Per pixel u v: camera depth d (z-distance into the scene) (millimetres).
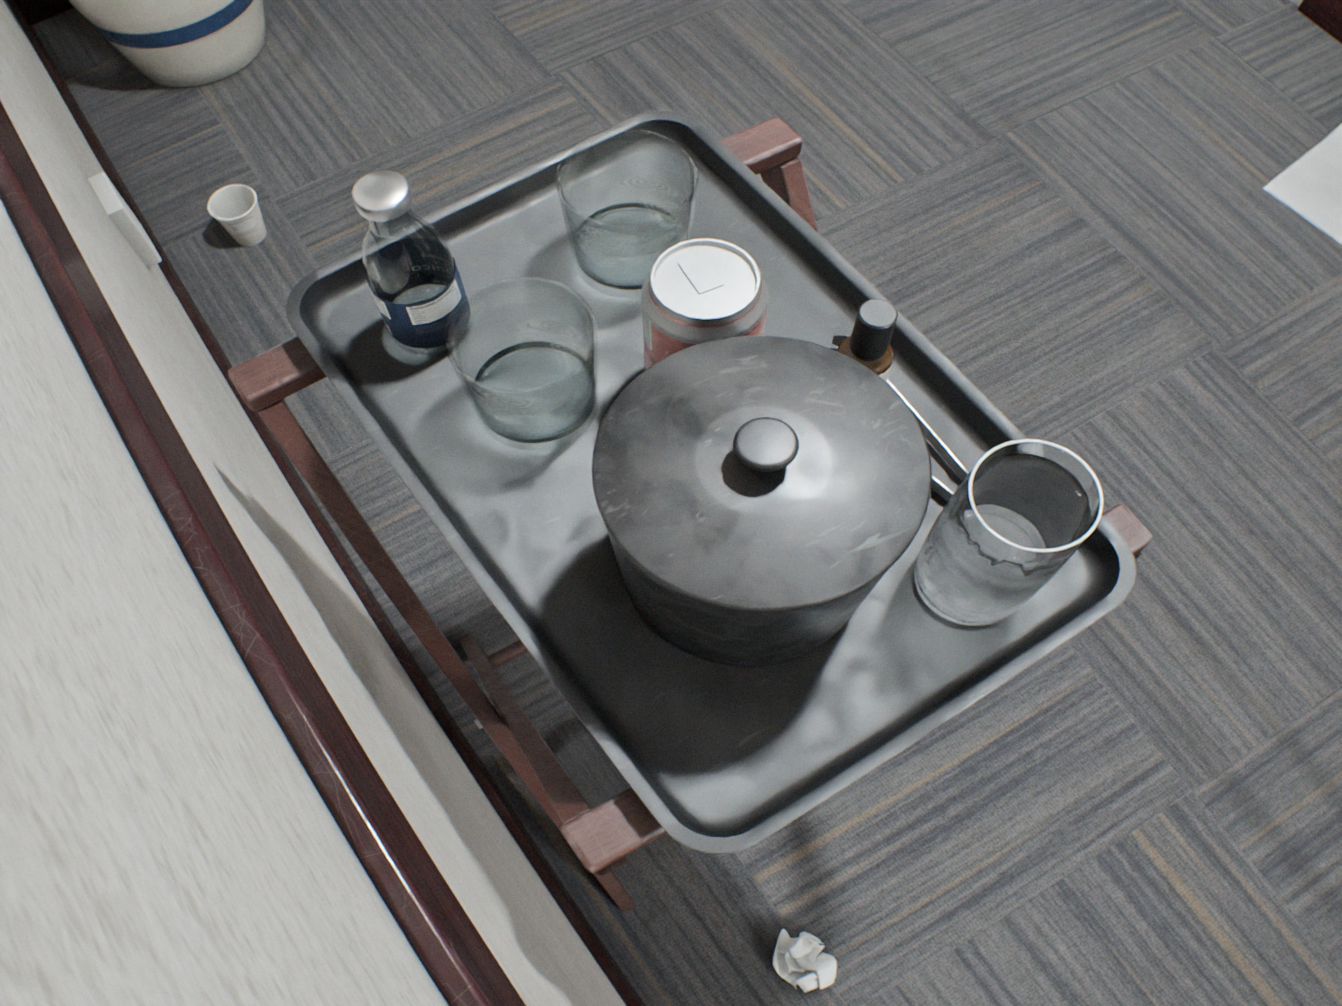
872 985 1265
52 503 346
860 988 1265
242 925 270
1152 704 1388
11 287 484
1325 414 1548
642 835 603
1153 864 1306
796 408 532
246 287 1702
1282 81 1813
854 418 531
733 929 1299
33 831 198
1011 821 1337
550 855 1343
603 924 1307
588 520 675
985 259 1674
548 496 683
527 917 869
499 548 670
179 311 1457
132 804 254
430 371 722
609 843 602
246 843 318
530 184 767
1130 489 1511
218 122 1848
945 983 1262
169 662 365
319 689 532
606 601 654
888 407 536
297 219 1752
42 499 338
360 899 403
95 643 303
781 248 750
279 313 1679
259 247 1732
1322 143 1752
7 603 257
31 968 167
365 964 351
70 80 1910
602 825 606
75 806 223
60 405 442
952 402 693
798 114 1804
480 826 995
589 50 1880
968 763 1369
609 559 665
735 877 1324
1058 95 1808
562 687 614
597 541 669
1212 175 1731
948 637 637
